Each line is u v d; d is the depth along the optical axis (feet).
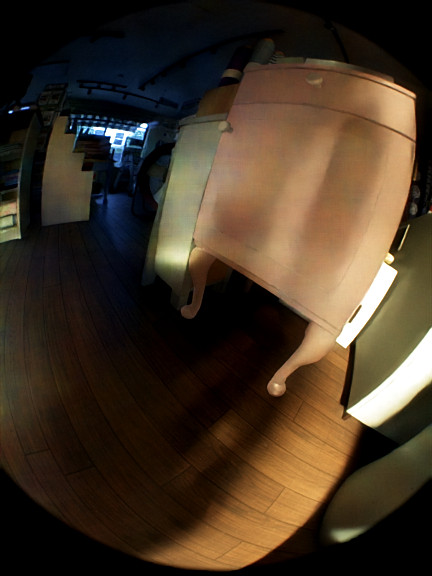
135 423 0.837
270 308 2.562
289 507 0.407
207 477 0.634
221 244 1.279
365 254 0.684
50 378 0.776
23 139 1.208
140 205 6.761
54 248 2.183
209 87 6.127
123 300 1.818
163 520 0.270
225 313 2.174
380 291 1.709
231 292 2.647
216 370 1.434
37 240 2.188
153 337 1.540
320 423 1.088
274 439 0.950
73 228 3.075
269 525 0.277
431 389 0.462
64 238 2.575
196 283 1.680
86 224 3.460
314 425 1.071
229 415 1.089
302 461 0.769
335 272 0.801
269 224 0.993
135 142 10.877
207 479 0.620
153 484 0.501
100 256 2.438
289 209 0.891
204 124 1.166
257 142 0.884
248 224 1.085
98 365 1.088
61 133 1.812
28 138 1.028
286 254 0.967
